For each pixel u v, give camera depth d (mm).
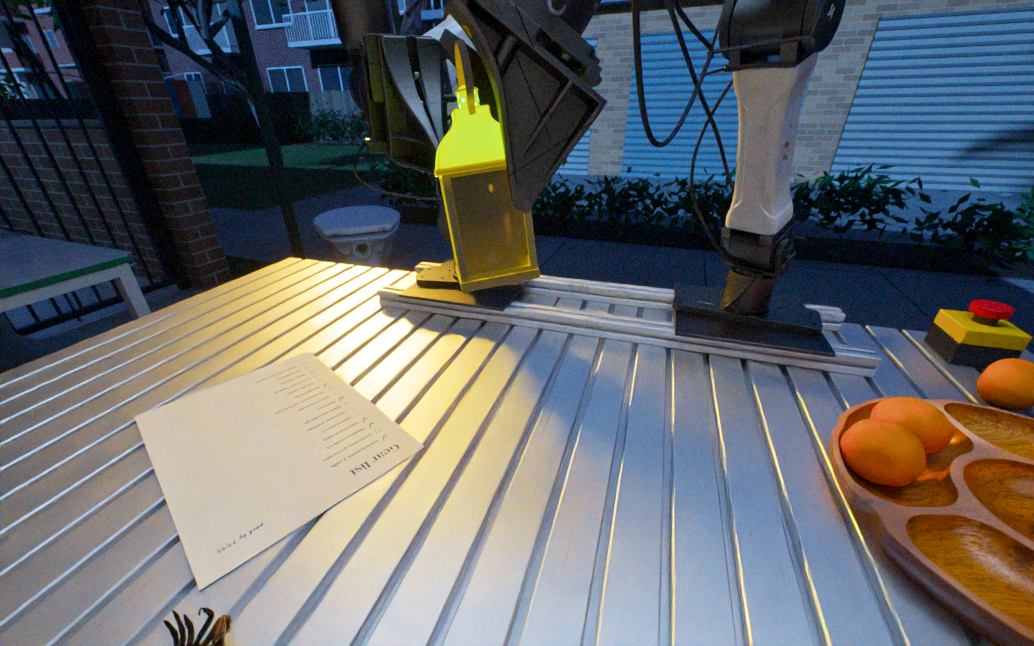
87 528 369
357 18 398
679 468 421
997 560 318
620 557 339
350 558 343
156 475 421
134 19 2393
